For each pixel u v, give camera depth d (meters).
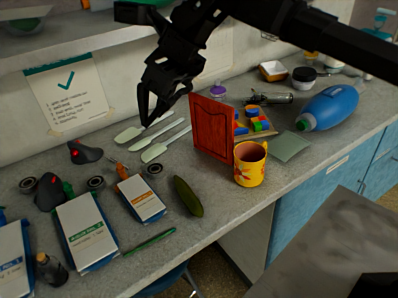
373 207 0.676
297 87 1.177
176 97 0.466
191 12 0.352
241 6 0.301
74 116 0.972
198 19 0.351
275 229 0.972
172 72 0.360
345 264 0.575
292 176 0.818
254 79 1.278
